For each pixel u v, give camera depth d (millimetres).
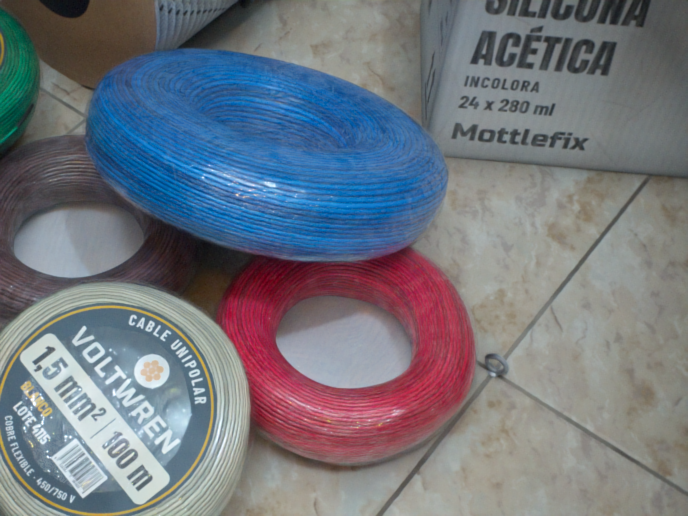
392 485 834
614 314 934
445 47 940
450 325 850
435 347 839
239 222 781
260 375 818
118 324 792
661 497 838
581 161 1020
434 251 965
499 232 981
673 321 933
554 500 833
